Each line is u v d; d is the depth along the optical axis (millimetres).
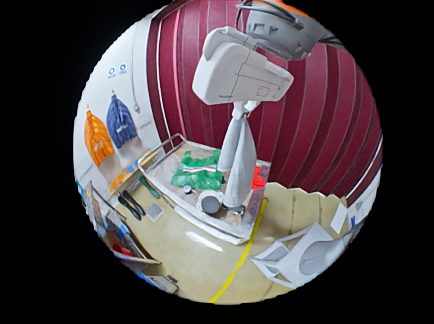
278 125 1040
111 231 319
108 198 781
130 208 891
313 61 508
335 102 608
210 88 90
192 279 400
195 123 1589
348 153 715
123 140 1048
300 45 55
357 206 460
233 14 445
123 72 696
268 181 1562
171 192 553
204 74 84
